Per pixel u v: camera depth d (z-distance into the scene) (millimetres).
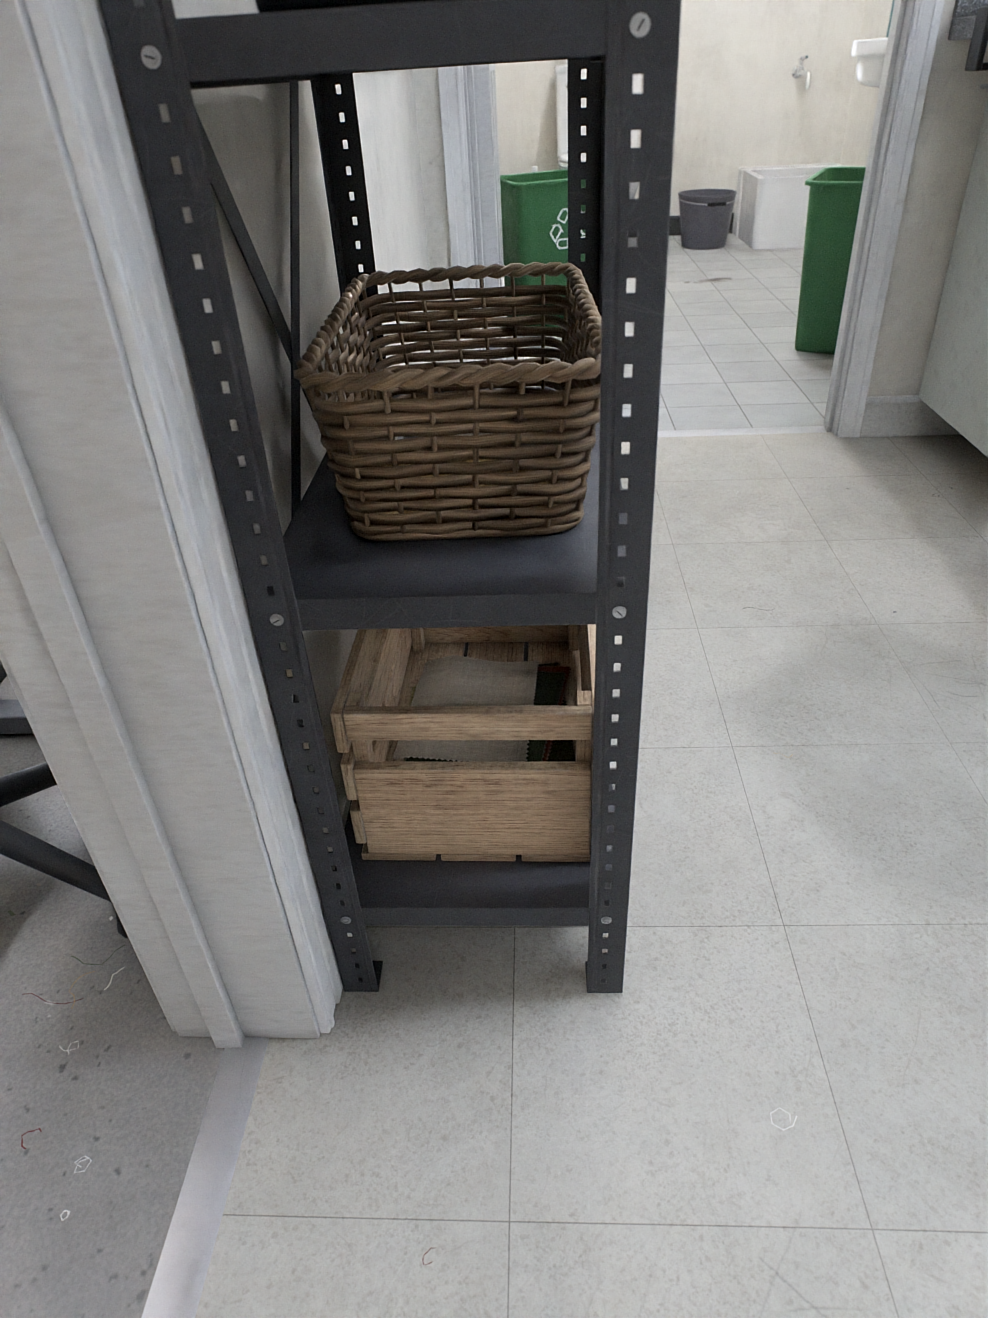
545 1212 732
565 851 868
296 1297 691
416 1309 679
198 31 446
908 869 1015
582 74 4072
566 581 644
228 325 530
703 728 1250
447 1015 893
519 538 706
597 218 954
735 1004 884
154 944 799
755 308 3238
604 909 826
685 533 1755
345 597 642
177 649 603
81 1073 859
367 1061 855
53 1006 924
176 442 532
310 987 837
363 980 909
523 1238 717
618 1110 801
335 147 926
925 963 910
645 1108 801
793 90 4234
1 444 508
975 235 1777
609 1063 840
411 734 792
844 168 2726
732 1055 839
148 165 480
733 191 4207
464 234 1913
